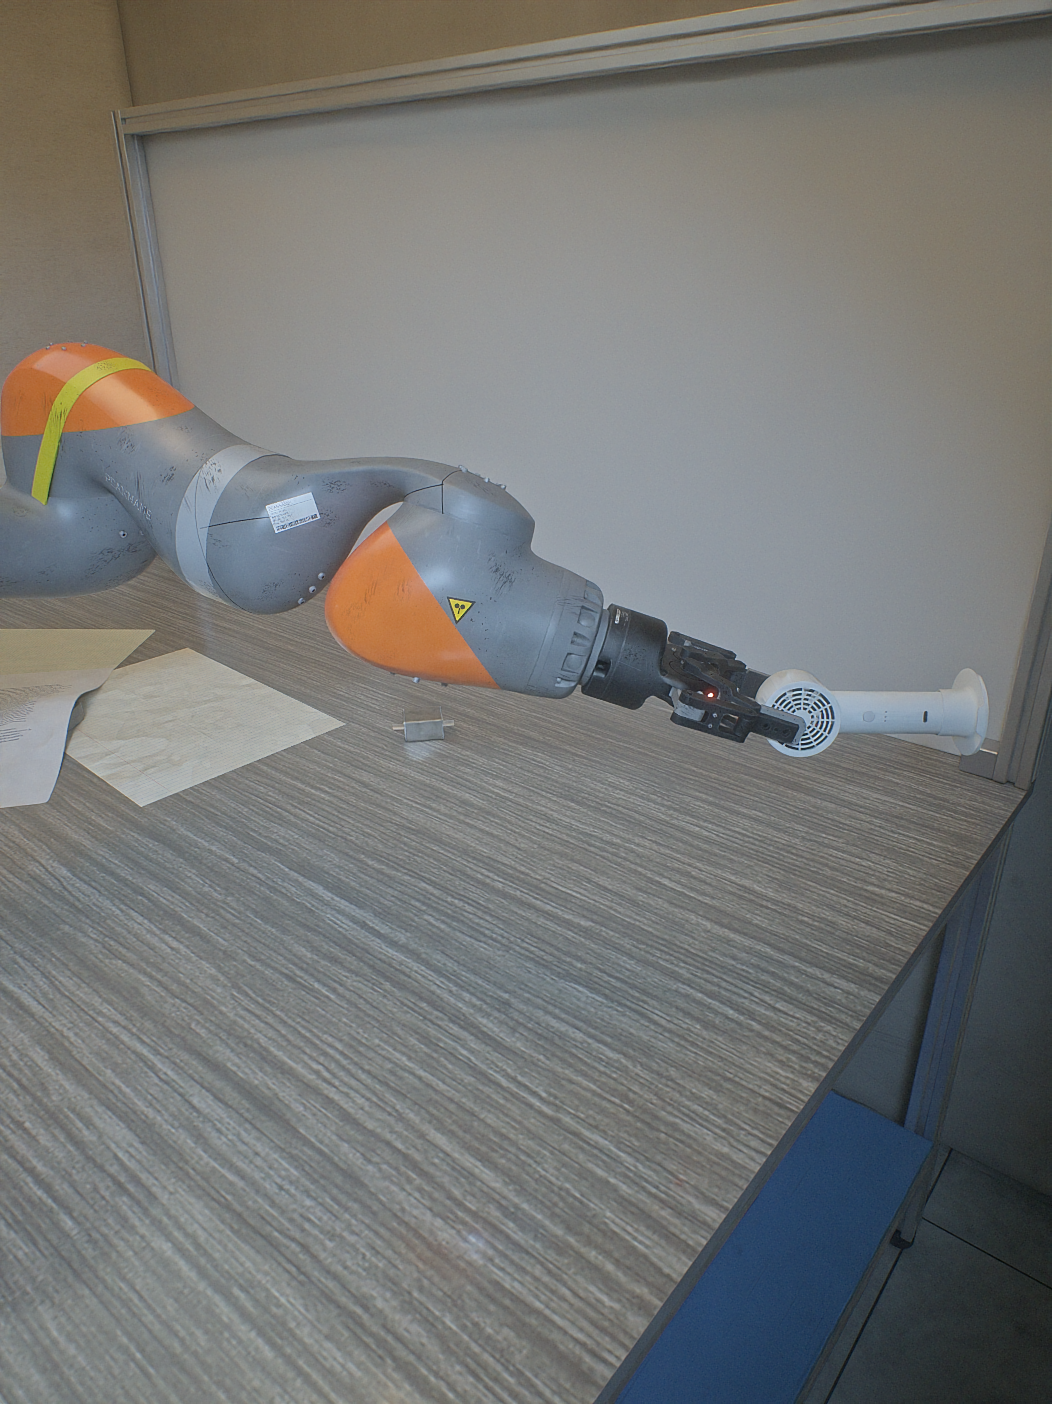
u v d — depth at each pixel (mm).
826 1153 1391
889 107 1056
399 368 1634
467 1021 831
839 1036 811
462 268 1484
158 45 1982
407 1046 805
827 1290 1209
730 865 1034
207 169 1767
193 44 1920
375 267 1593
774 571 1324
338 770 1230
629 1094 758
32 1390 566
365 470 755
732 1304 1194
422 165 1467
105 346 2181
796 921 948
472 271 1474
